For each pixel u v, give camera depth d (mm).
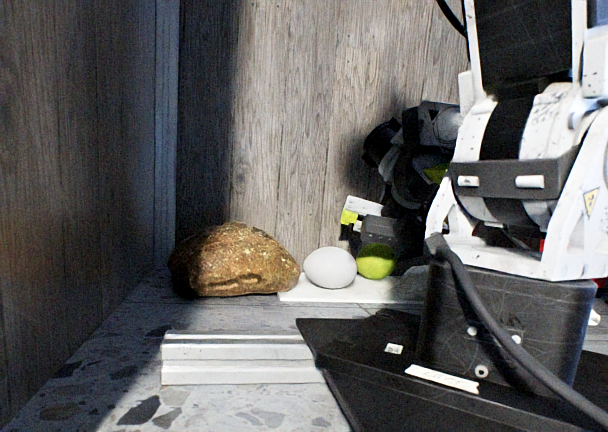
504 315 192
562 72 190
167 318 396
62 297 270
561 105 174
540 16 173
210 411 233
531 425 171
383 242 540
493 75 203
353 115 673
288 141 662
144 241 550
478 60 205
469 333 199
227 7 597
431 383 192
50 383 249
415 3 650
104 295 370
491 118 200
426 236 235
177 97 609
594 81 167
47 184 240
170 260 515
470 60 210
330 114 665
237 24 605
